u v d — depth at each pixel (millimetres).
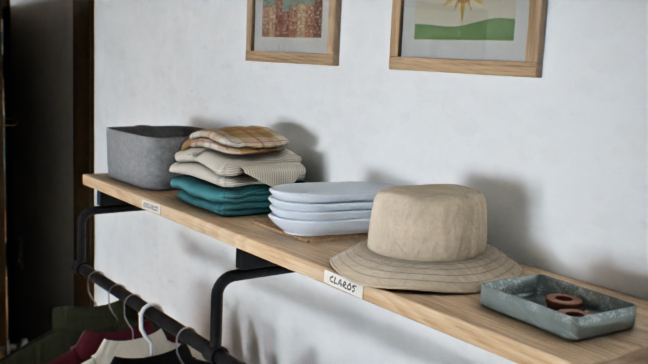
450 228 1070
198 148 1542
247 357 1874
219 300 1322
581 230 1126
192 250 2064
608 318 891
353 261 1093
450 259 1074
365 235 1341
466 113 1286
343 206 1293
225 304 1943
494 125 1241
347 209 1302
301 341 1693
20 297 3296
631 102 1054
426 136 1361
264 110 1756
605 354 836
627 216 1068
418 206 1066
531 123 1184
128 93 2325
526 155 1195
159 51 2150
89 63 2507
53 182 2890
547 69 1156
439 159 1339
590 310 974
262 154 1525
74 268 1816
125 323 1807
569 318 867
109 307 1660
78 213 2655
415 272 1041
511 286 1013
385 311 1472
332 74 1557
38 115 2981
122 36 2336
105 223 2521
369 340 1513
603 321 887
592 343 868
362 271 1067
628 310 909
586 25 1101
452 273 1048
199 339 1377
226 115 1888
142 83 2246
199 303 2049
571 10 1119
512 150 1216
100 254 2569
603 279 1102
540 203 1180
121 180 1772
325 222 1284
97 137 2533
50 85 2857
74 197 2676
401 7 1373
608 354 837
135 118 2297
